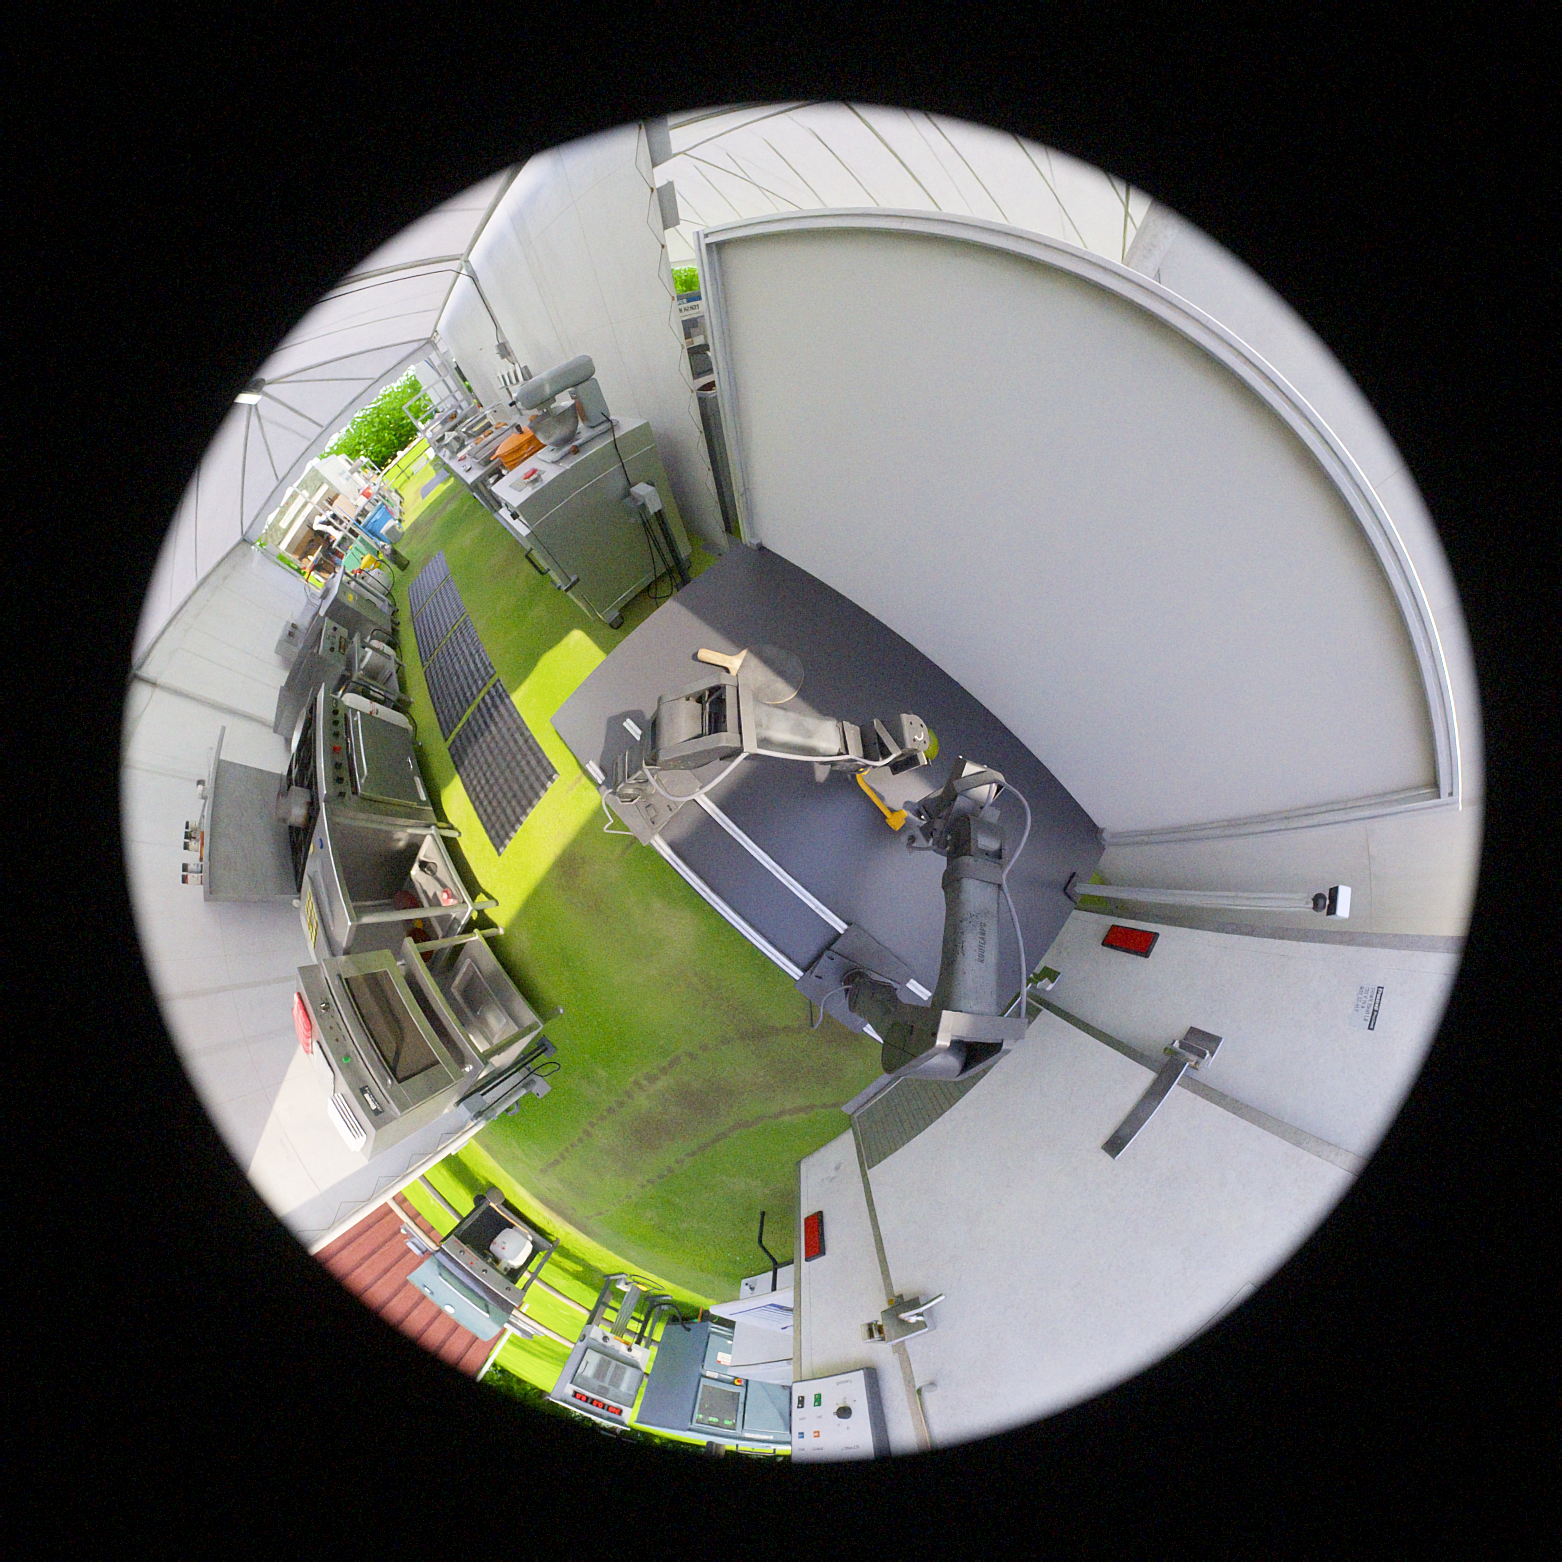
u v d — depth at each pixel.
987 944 0.283
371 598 1.430
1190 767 0.378
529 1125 1.035
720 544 1.634
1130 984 0.686
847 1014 0.621
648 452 0.916
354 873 0.764
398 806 1.006
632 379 0.725
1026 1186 0.359
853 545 0.653
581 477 0.808
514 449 0.757
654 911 1.348
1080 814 0.727
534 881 1.356
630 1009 1.256
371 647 1.216
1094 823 0.723
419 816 1.129
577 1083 1.137
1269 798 0.233
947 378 0.226
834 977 0.628
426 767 1.459
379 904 0.921
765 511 0.726
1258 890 0.477
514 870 1.360
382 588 1.753
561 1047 1.189
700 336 0.686
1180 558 0.203
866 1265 0.370
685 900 1.360
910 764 0.636
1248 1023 0.230
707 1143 1.107
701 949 1.322
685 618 0.817
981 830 0.361
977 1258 0.229
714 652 0.767
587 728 0.760
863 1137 0.947
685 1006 1.269
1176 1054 0.340
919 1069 0.250
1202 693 0.288
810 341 0.252
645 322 0.425
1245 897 0.228
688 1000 1.275
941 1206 0.452
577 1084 1.145
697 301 0.520
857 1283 0.306
